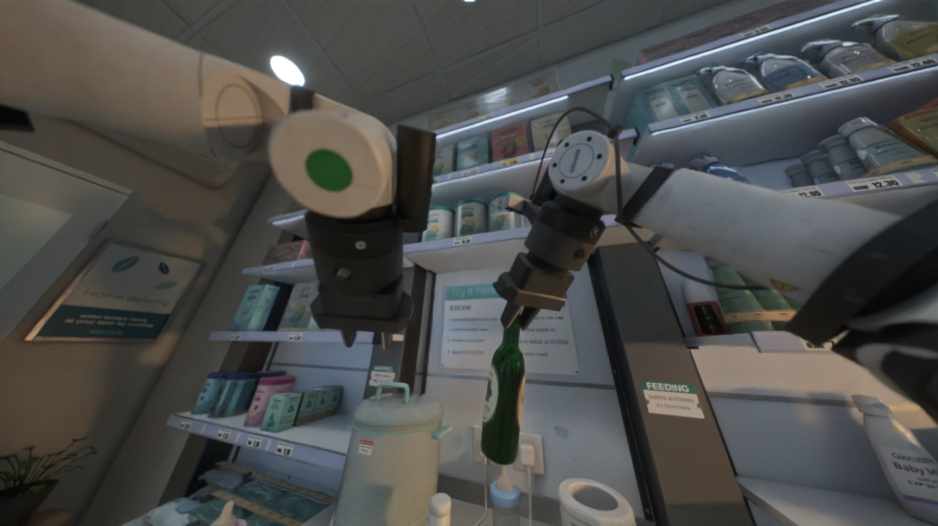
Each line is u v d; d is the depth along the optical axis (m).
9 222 0.713
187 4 1.104
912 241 0.118
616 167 0.217
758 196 0.166
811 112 0.547
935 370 0.099
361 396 0.821
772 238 0.155
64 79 0.112
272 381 0.715
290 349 1.033
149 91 0.121
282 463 0.815
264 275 1.021
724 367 0.541
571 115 0.844
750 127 0.587
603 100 0.791
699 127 0.590
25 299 0.722
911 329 0.110
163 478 0.992
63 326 1.069
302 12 1.121
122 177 1.277
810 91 0.501
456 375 0.739
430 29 1.171
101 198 0.871
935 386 0.106
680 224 0.196
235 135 0.158
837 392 0.470
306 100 0.181
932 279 0.118
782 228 0.152
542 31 1.167
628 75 0.707
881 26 0.551
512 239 0.600
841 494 0.410
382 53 1.272
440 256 0.758
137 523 0.660
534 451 0.586
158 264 1.357
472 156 0.830
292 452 0.556
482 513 0.551
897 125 0.455
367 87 1.442
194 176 1.527
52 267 0.768
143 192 1.340
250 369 0.999
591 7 1.081
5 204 0.711
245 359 0.986
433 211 0.780
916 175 0.385
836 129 0.587
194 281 1.486
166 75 0.121
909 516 0.358
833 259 0.137
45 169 0.776
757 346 0.365
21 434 0.962
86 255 1.148
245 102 0.160
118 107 0.122
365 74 1.372
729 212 0.171
